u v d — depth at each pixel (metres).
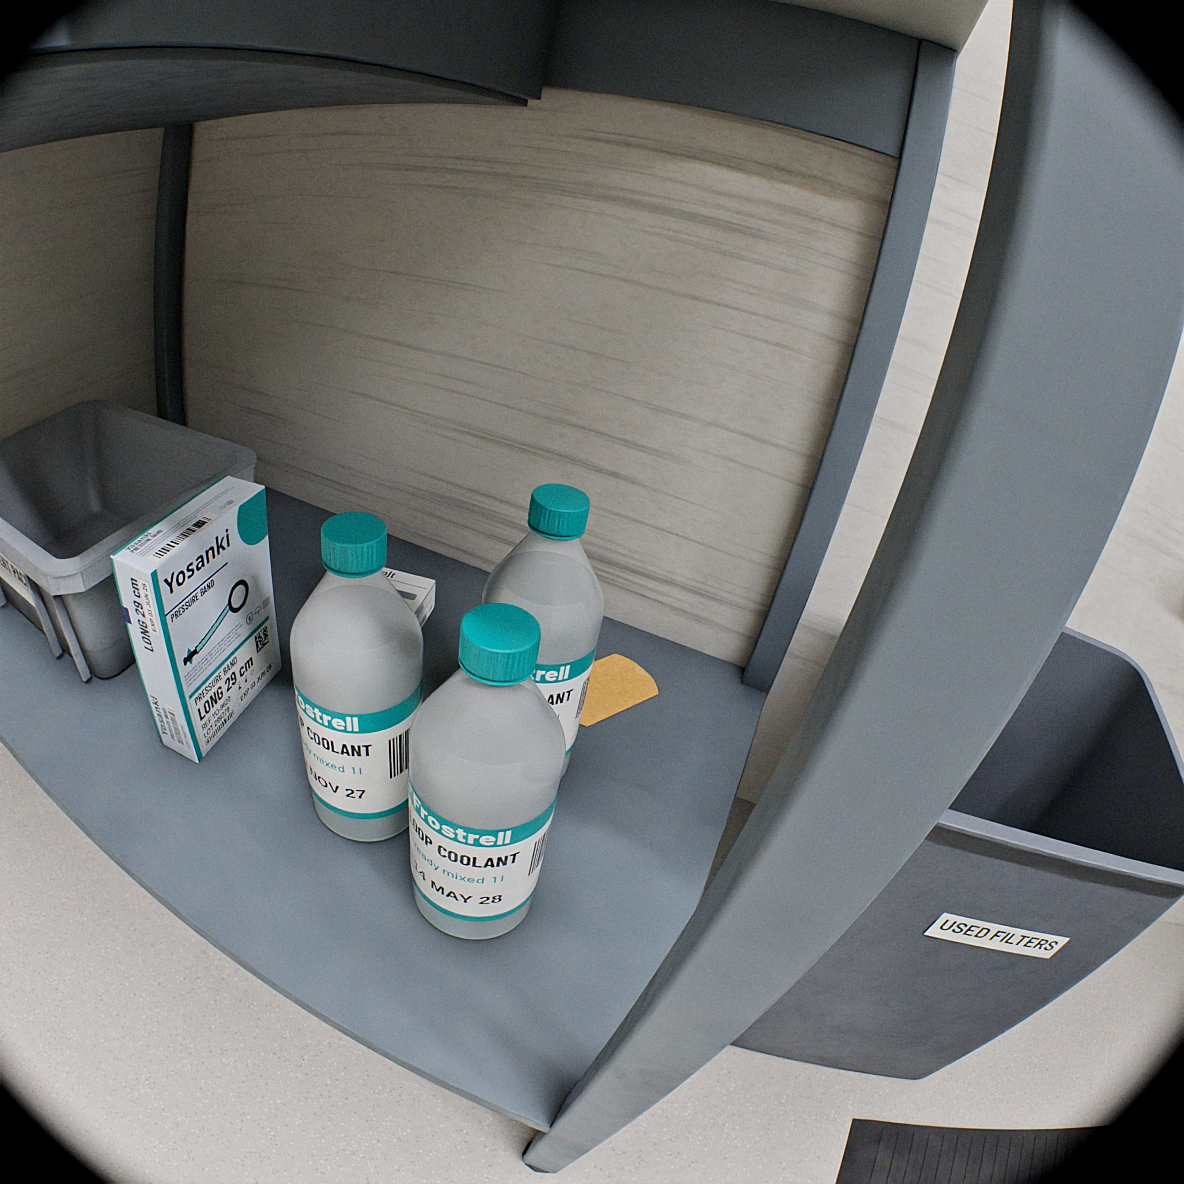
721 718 0.664
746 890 0.143
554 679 0.482
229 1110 0.403
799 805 0.126
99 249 0.675
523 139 0.567
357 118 0.607
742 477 0.652
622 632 0.754
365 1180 0.383
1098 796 0.483
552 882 0.484
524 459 0.735
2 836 0.545
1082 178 0.060
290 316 0.762
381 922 0.429
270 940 0.394
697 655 0.741
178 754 0.506
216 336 0.823
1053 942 0.345
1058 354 0.073
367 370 0.757
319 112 0.616
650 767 0.598
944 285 0.492
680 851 0.525
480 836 0.356
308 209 0.682
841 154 0.472
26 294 0.593
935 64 0.367
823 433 0.601
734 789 0.588
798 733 0.146
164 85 0.280
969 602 0.095
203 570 0.462
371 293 0.707
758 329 0.580
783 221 0.523
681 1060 0.201
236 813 0.475
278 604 0.694
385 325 0.720
